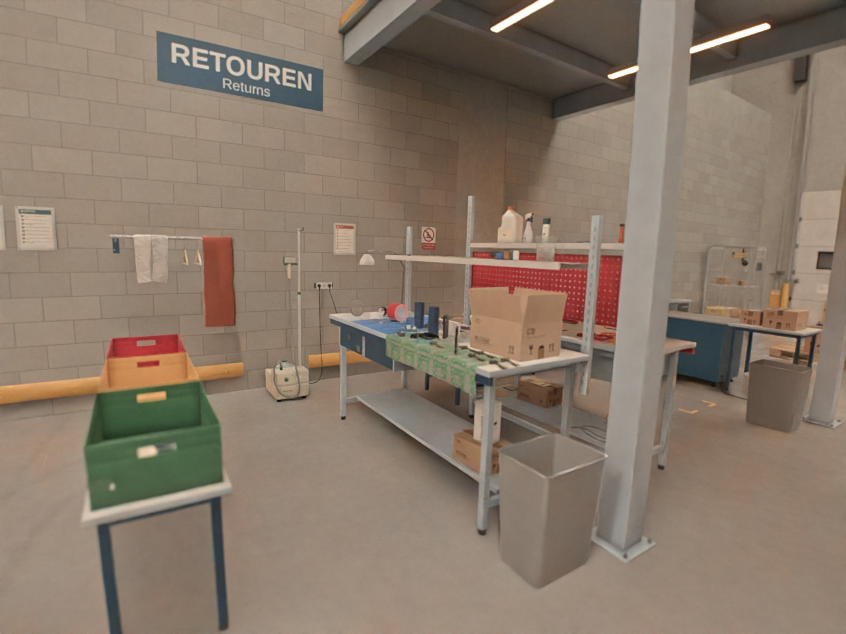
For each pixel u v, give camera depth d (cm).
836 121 919.7
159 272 360.9
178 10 373.7
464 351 244.2
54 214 346.8
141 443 140.9
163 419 196.9
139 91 367.2
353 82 466.9
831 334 381.5
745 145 963.1
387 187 504.9
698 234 896.5
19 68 323.2
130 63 360.9
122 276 378.9
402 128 505.1
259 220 434.7
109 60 352.9
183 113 387.1
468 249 373.0
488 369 207.8
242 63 406.7
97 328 373.8
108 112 357.6
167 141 383.5
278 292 454.2
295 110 438.9
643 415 205.5
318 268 473.8
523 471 189.1
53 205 346.5
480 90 556.6
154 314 396.1
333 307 488.9
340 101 462.2
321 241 471.6
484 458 221.3
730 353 485.7
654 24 186.8
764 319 458.1
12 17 316.4
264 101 422.1
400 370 291.1
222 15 392.4
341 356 371.1
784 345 690.6
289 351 468.5
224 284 392.8
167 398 196.7
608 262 267.5
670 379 293.5
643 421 206.2
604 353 274.8
